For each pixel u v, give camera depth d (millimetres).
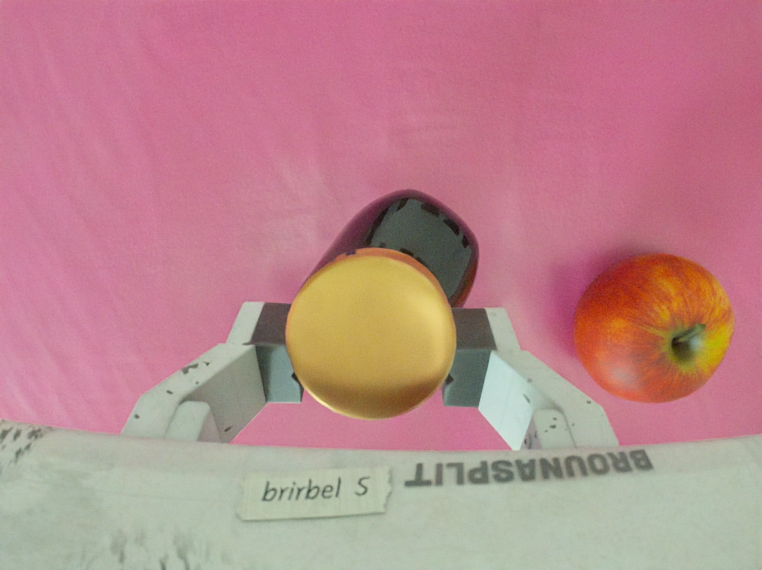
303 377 81
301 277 220
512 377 86
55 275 224
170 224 218
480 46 203
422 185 212
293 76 207
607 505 52
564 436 71
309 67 206
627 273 176
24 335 229
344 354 80
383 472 56
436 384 80
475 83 205
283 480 54
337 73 206
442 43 203
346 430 230
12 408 236
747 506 50
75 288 224
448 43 203
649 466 57
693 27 197
